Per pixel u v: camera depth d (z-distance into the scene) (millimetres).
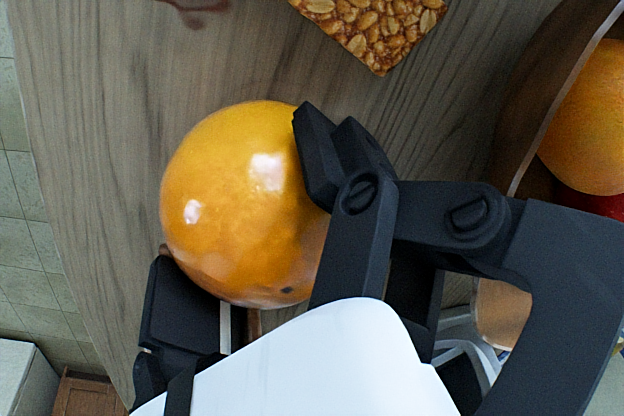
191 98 145
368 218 62
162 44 127
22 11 103
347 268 60
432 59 148
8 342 1440
